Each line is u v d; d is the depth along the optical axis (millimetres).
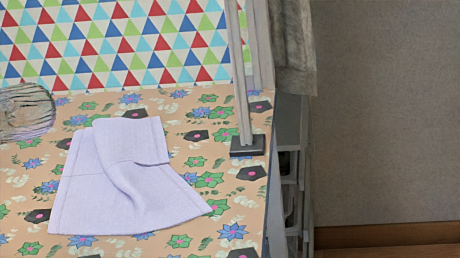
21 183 1869
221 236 1656
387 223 3081
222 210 1720
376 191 3032
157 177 1825
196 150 1902
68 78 2146
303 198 2776
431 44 2799
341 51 2829
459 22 2763
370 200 3048
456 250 3053
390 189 3025
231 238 1648
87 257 1647
